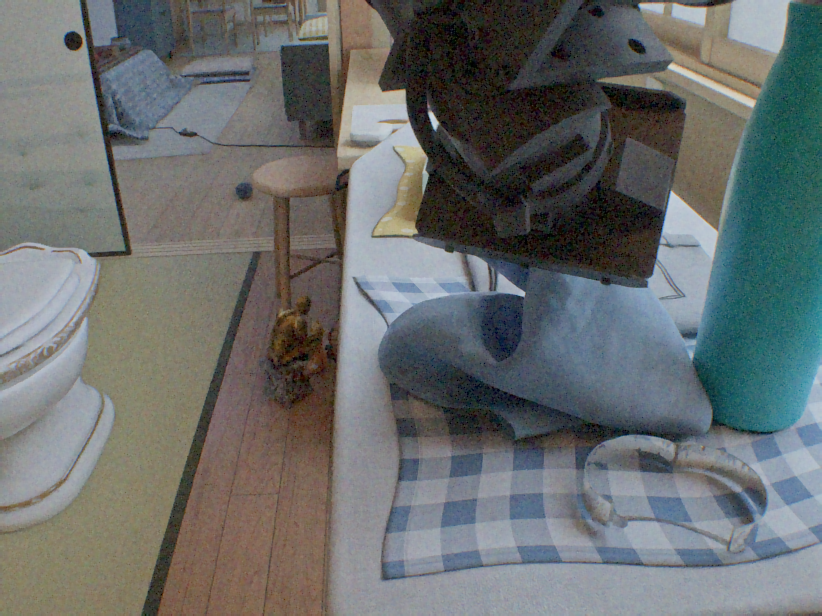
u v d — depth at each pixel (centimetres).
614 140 28.8
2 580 122.4
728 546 30.3
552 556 31.0
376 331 49.1
